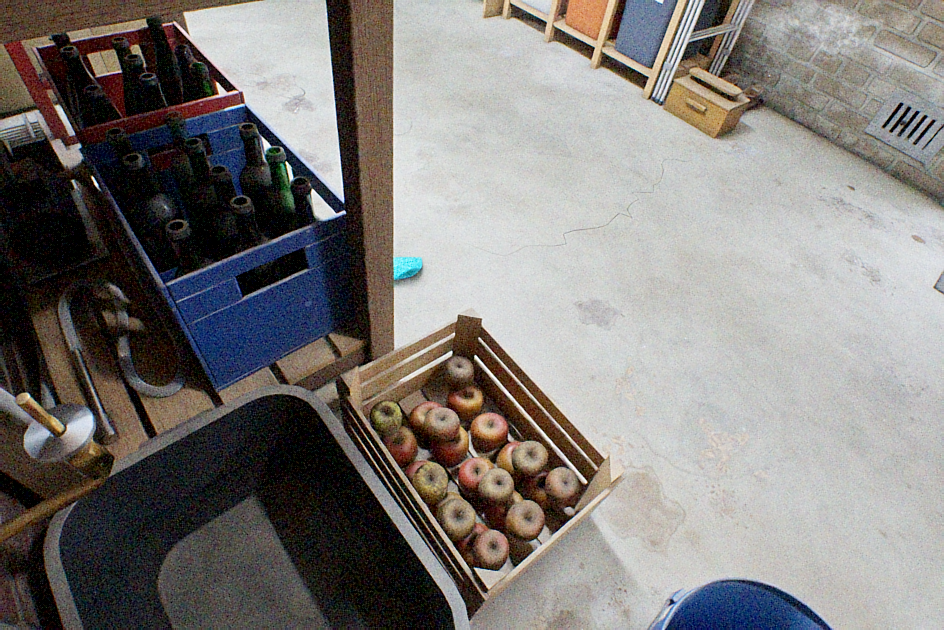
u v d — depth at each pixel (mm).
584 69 2161
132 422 786
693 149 1825
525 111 1844
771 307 1325
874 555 915
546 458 847
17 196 867
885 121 1853
